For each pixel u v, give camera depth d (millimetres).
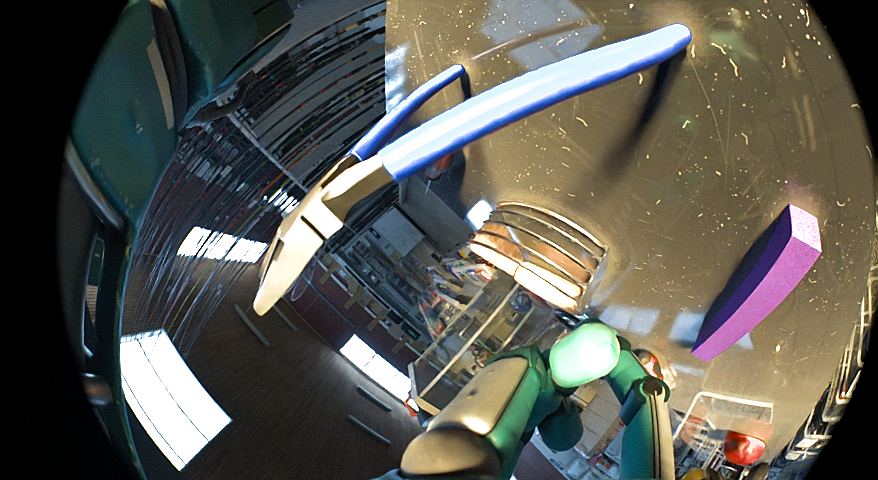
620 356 98
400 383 7684
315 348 6257
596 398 1771
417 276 6384
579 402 1882
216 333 3013
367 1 833
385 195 3866
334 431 3750
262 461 1738
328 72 1201
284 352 4748
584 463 2816
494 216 241
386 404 6649
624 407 79
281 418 2890
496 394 54
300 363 4976
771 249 55
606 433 1403
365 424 4842
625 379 86
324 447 3102
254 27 56
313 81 1256
